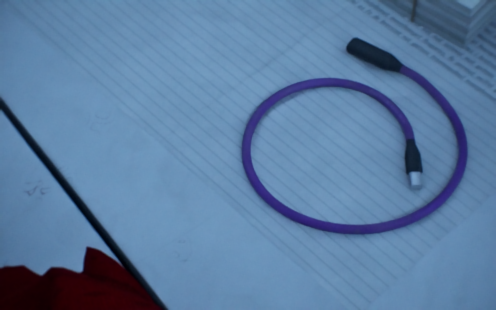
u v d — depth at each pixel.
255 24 0.766
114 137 0.708
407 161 0.677
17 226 0.667
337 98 0.721
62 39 0.763
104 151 0.701
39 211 0.673
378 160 0.689
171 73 0.740
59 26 0.771
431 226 0.657
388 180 0.679
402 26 0.760
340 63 0.740
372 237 0.653
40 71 0.746
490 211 0.662
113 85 0.735
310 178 0.682
